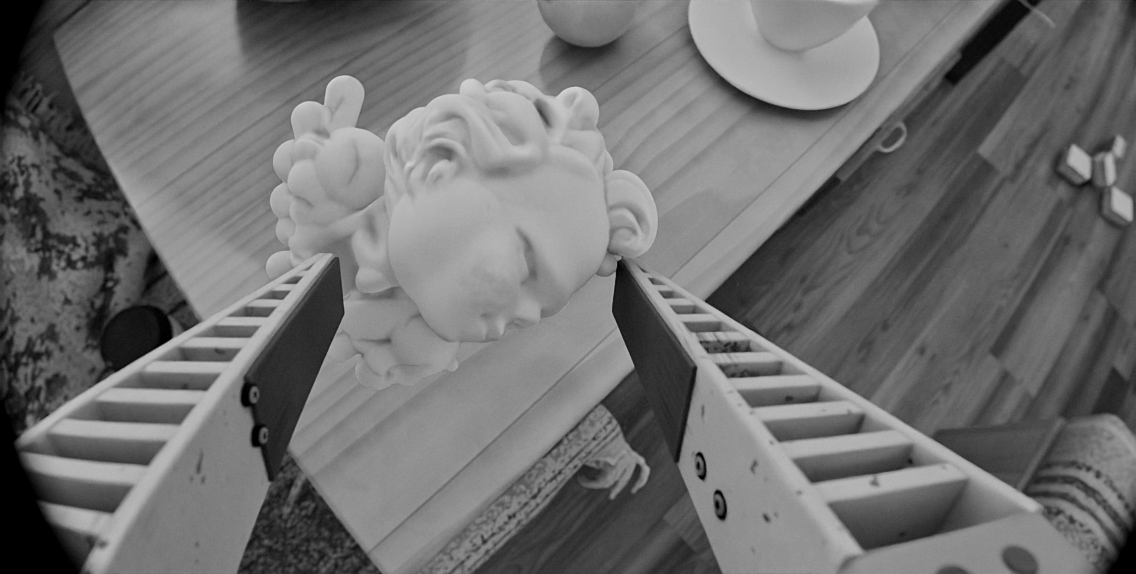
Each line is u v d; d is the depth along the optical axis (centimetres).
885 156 126.0
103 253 44.7
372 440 27.2
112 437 5.8
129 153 31.9
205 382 7.5
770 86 35.9
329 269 12.0
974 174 126.6
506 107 11.6
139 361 7.4
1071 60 146.9
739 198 34.0
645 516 93.9
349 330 13.7
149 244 50.7
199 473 6.1
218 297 29.1
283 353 9.1
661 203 33.4
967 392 106.4
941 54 40.4
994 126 133.0
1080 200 127.3
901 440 7.2
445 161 10.9
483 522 47.8
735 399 8.0
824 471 7.0
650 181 33.9
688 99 36.4
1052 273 118.5
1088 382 109.2
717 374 8.6
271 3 37.0
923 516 6.6
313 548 44.6
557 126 12.3
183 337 8.3
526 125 11.2
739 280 111.5
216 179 31.7
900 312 111.7
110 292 45.6
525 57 36.7
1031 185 127.3
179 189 31.3
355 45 36.0
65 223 40.4
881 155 126.0
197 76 34.3
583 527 92.5
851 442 7.1
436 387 28.4
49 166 37.6
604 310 30.7
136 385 7.2
